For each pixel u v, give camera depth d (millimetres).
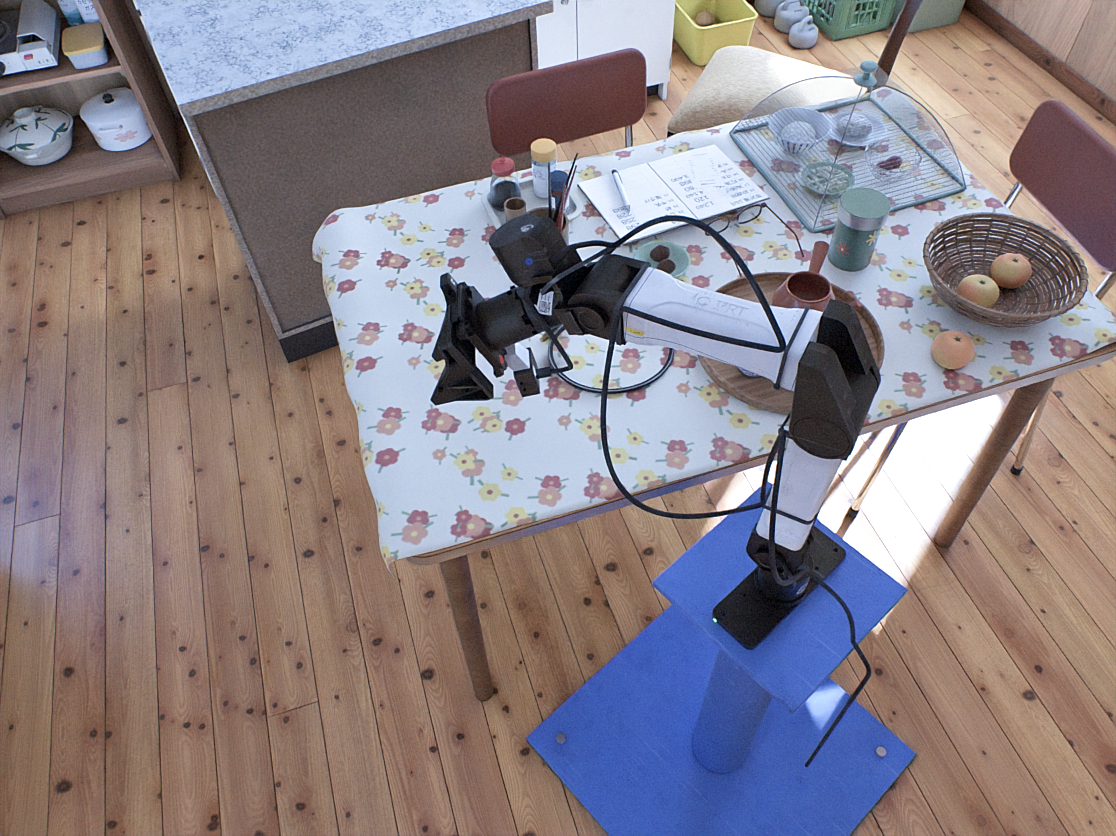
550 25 2702
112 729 1747
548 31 2715
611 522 2007
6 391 2323
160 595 1930
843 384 776
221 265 2607
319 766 1689
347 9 1839
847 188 1602
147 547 2008
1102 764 1640
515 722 1729
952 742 1675
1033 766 1642
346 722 1740
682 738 1686
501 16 1808
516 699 1758
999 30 3257
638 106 1872
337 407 2249
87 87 2922
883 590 1119
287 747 1713
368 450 1285
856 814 1590
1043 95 3011
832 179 1615
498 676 1789
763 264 1511
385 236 1591
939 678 1754
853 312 793
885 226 1562
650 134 2945
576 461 1265
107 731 1745
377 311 1466
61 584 1956
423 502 1224
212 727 1743
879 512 1999
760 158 1667
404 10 1827
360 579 1938
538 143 1571
